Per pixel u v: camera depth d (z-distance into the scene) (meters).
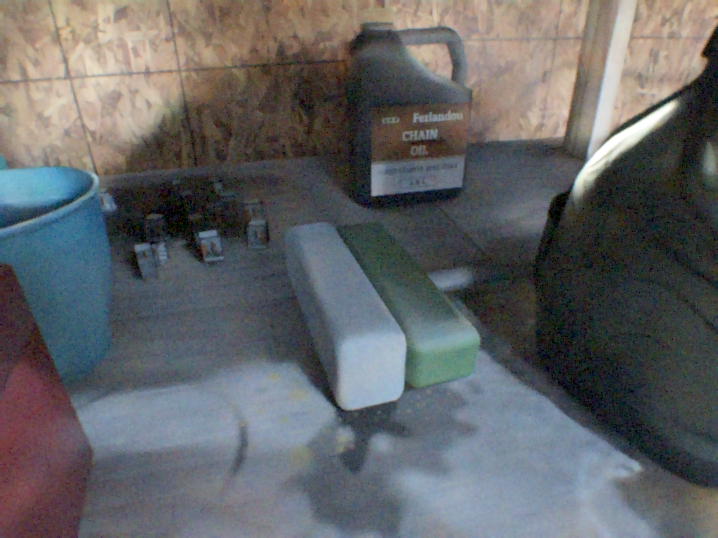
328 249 0.492
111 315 0.521
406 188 0.752
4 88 0.845
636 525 0.301
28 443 0.256
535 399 0.401
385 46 0.662
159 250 0.609
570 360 0.380
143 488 0.332
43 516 0.257
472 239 0.668
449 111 0.707
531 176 0.897
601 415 0.367
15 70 0.835
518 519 0.308
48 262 0.353
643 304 0.304
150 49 0.872
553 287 0.379
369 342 0.362
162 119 0.937
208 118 0.956
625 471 0.336
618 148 0.299
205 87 0.927
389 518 0.311
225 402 0.405
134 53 0.869
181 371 0.440
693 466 0.307
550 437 0.365
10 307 0.264
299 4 0.894
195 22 0.868
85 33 0.835
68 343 0.398
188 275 0.595
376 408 0.396
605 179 0.311
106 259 0.421
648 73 1.136
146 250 0.566
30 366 0.276
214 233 0.604
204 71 0.912
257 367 0.443
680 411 0.297
